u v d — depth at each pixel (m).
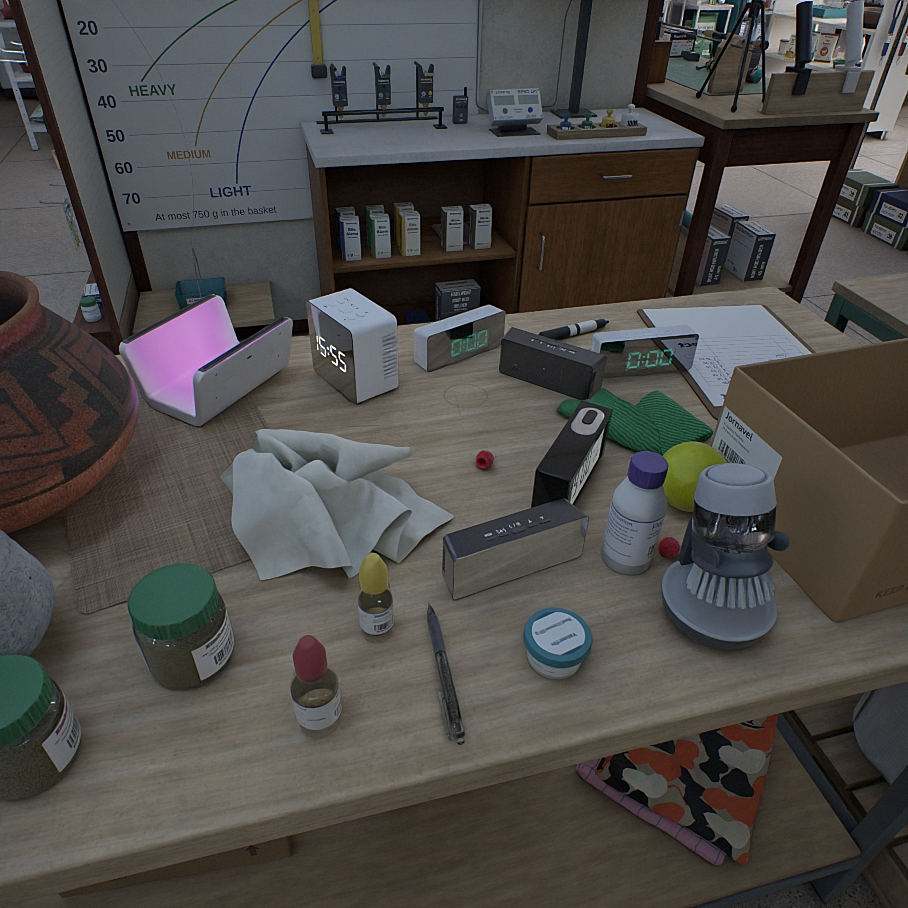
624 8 2.423
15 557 0.548
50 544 0.708
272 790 0.515
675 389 0.959
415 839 1.118
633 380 0.975
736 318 1.122
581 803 1.167
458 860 1.094
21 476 0.621
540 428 0.881
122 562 0.688
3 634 0.524
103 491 0.770
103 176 2.304
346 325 0.856
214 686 0.582
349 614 0.644
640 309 1.144
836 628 0.641
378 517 0.683
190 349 0.930
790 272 3.427
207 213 2.472
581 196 2.310
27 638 0.542
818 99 2.310
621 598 0.664
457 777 0.532
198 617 0.540
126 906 1.036
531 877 1.077
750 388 0.697
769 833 1.134
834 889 1.197
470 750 0.542
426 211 2.657
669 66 2.985
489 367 0.997
